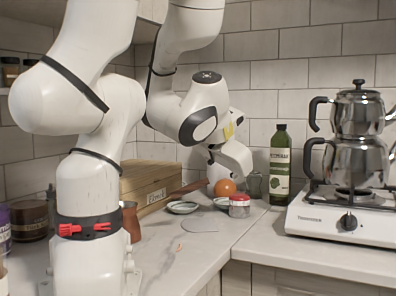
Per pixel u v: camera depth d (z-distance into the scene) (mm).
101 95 637
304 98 1287
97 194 648
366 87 1203
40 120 571
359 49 1198
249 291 907
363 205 896
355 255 822
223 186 1227
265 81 1337
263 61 1333
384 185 942
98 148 671
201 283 734
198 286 722
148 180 1112
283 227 1004
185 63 1463
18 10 937
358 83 960
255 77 1351
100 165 650
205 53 1423
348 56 1214
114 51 606
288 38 1287
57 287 586
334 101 976
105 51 596
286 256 821
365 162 917
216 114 851
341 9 1207
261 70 1339
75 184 638
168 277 725
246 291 911
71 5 582
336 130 968
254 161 1388
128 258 733
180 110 826
